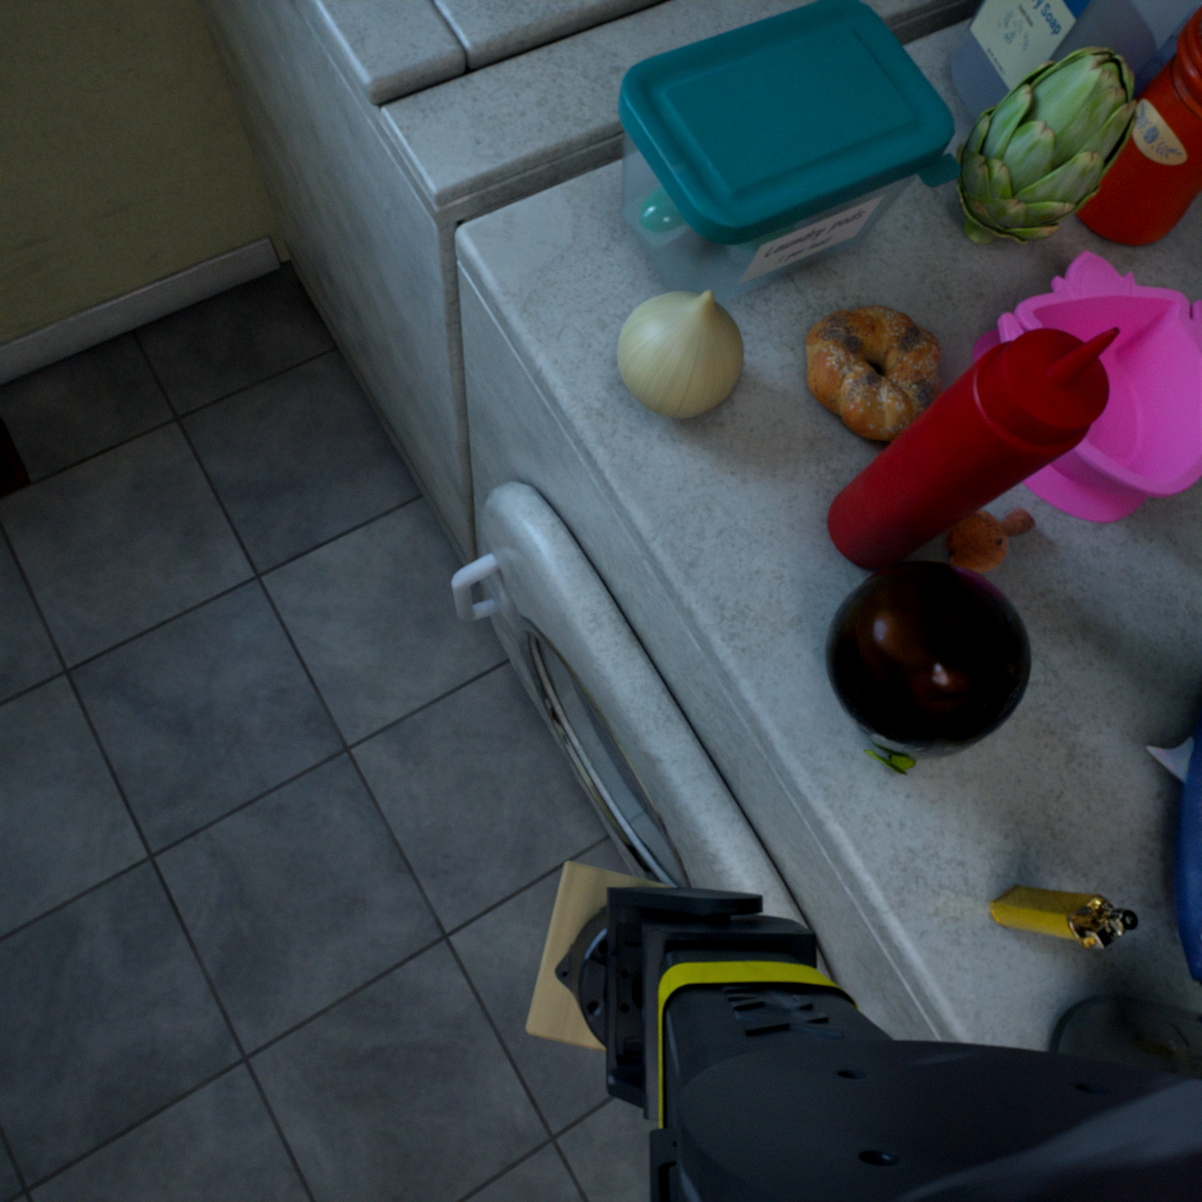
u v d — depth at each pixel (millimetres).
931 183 467
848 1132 67
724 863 574
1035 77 489
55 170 1147
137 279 1392
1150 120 510
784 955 267
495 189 556
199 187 1297
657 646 581
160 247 1359
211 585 1366
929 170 469
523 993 1250
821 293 540
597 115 560
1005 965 439
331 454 1446
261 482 1420
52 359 1431
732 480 498
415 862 1284
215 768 1291
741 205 438
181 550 1376
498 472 772
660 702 594
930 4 626
